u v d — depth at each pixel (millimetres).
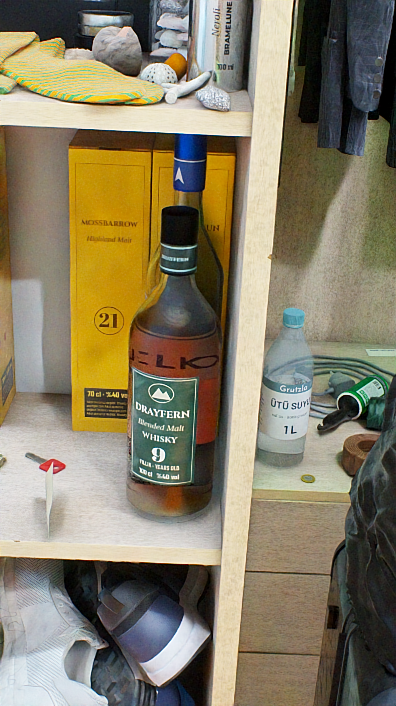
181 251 791
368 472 1043
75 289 968
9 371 1071
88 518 893
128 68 793
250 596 1544
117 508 910
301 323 1427
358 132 1285
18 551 860
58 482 946
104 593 925
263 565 1516
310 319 1957
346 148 1292
